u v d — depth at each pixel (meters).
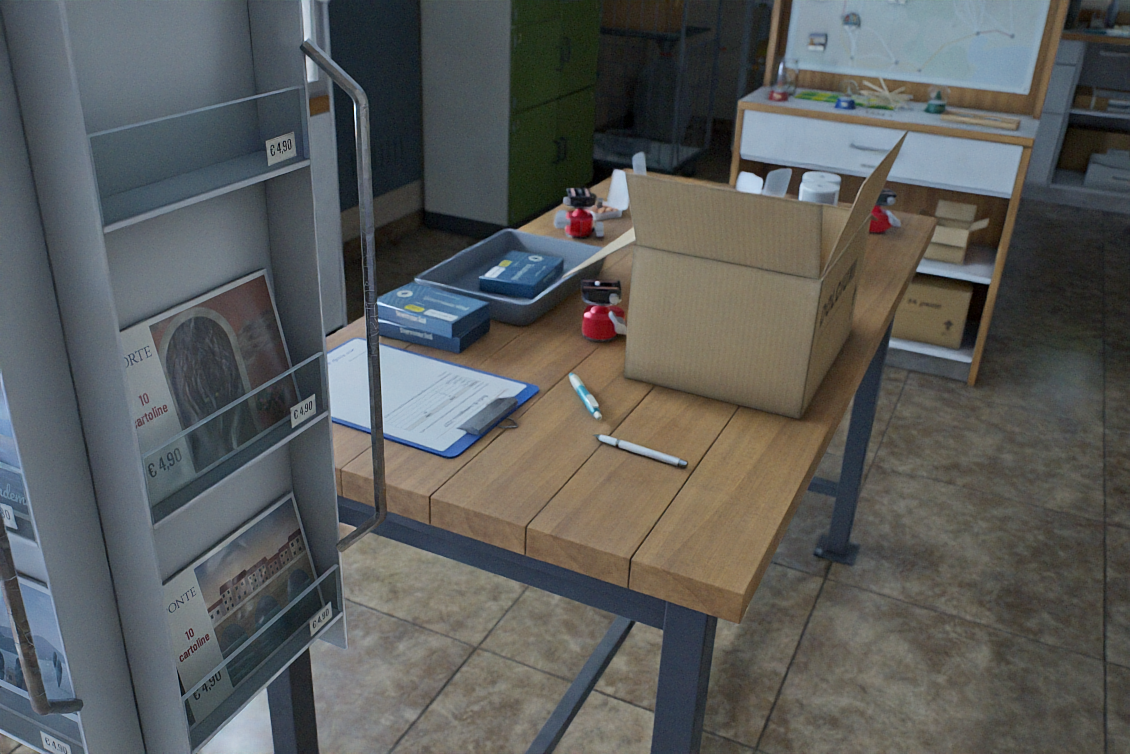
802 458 1.287
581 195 1.996
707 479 1.233
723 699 2.128
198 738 0.682
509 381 1.439
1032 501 2.873
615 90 6.610
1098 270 4.681
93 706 0.635
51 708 0.584
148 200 0.553
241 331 0.665
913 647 2.298
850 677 2.203
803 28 3.653
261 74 0.635
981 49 3.434
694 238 1.323
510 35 4.270
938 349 3.550
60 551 0.584
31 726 0.685
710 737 2.032
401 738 2.000
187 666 0.682
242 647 0.697
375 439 0.731
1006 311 4.174
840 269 1.400
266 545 0.745
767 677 2.192
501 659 2.208
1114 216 5.490
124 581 0.620
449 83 4.474
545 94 4.640
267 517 0.745
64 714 0.636
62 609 0.595
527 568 1.276
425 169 4.703
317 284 0.683
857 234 1.473
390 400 1.372
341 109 3.931
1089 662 2.277
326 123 3.215
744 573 1.068
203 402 0.638
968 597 2.470
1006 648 2.308
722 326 1.372
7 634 0.680
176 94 0.585
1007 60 3.414
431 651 2.222
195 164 0.611
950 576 2.543
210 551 0.697
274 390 0.693
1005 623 2.388
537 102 4.586
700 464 1.264
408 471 1.221
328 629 0.822
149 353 0.600
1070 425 3.296
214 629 0.702
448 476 1.214
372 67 4.048
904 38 3.523
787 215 1.225
